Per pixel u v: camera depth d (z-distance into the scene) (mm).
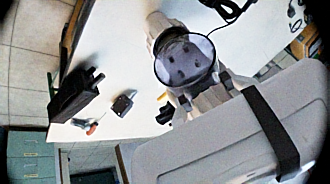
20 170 1131
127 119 616
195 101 186
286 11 456
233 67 614
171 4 310
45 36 905
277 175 107
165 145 142
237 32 455
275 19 470
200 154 119
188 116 201
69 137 557
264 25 475
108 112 528
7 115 1238
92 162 2967
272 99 111
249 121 112
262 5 400
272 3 406
